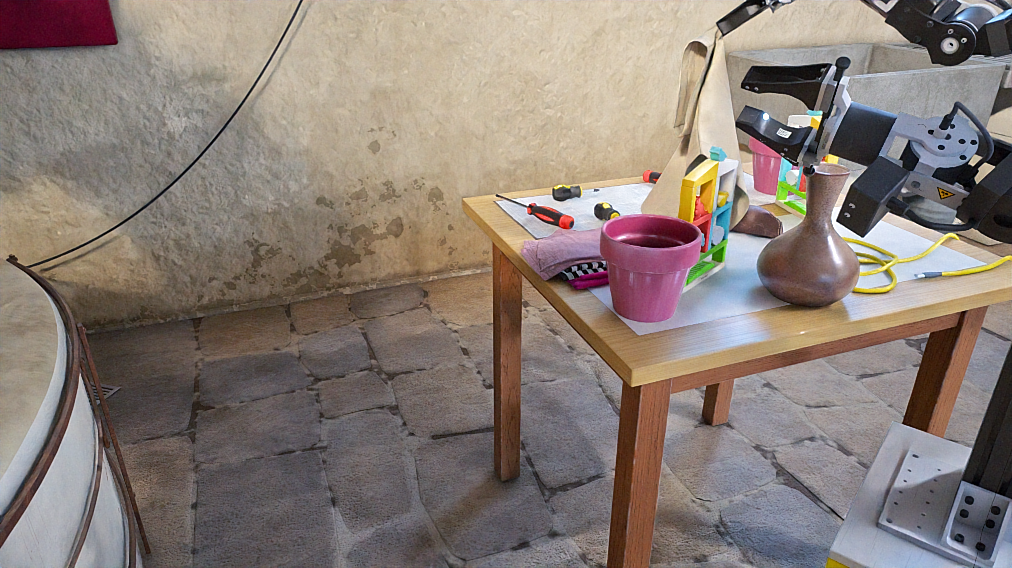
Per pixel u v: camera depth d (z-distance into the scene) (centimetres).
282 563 152.7
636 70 276.8
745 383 214.6
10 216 220.5
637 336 97.7
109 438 191.7
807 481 175.6
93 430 131.3
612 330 99.2
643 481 107.5
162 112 223.5
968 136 66.1
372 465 181.4
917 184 68.3
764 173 149.3
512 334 157.7
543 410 202.3
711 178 105.0
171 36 215.7
